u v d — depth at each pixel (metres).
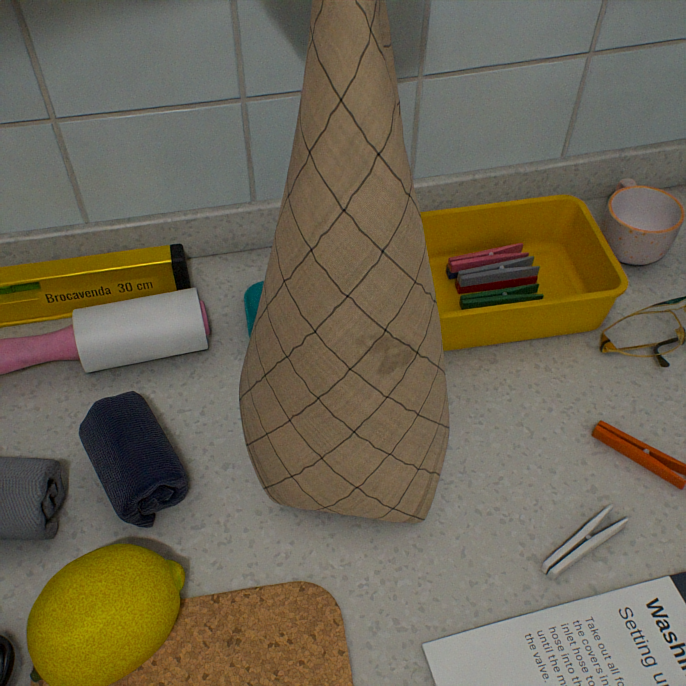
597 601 0.540
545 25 0.666
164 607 0.488
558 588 0.549
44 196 0.690
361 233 0.438
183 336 0.650
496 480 0.603
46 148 0.657
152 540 0.574
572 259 0.739
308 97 0.413
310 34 0.402
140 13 0.592
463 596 0.546
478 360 0.677
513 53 0.679
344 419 0.513
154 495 0.557
